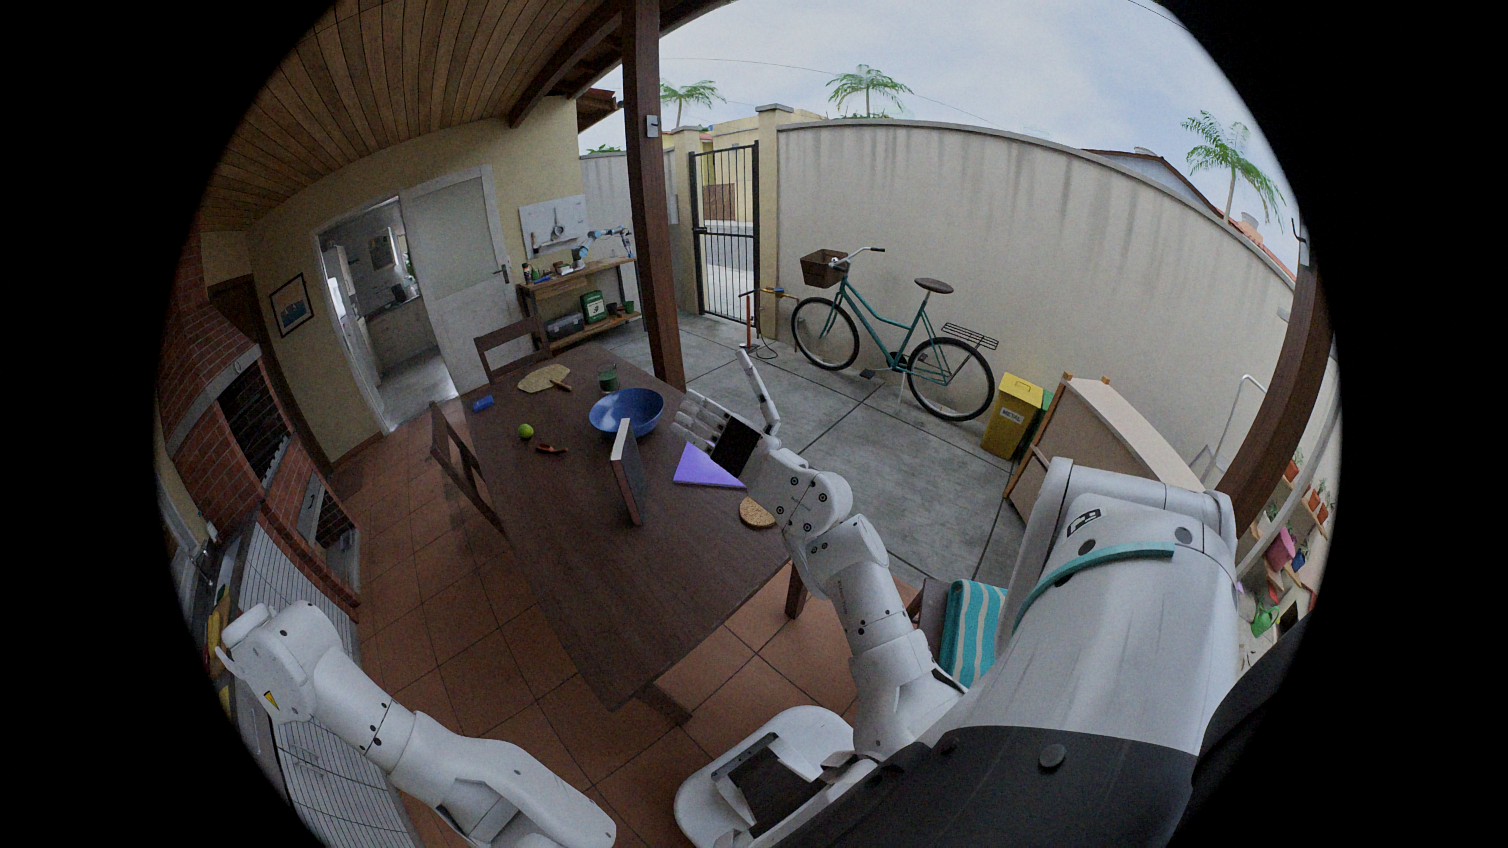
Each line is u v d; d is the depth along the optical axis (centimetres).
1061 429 128.1
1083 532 9.0
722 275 595.3
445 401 277.3
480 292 256.5
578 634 56.6
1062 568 8.4
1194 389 96.2
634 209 133.1
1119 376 140.2
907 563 147.3
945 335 225.3
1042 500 14.8
